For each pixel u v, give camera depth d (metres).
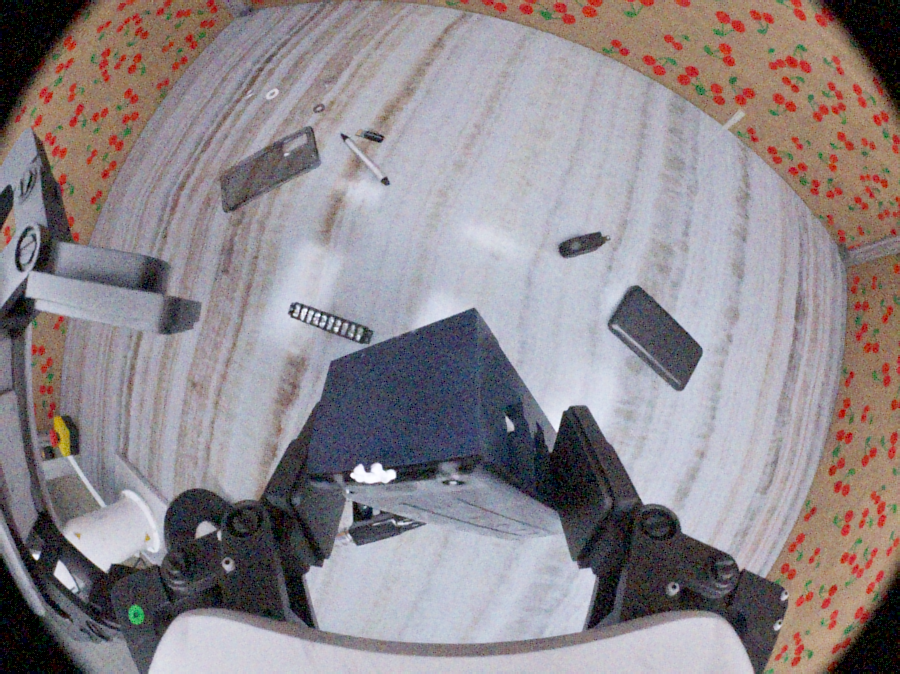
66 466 1.041
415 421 0.062
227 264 0.379
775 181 0.381
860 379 0.293
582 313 0.372
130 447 0.367
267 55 0.400
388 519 0.240
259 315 0.375
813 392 0.362
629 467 0.362
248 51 0.402
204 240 0.381
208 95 0.398
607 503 0.063
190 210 0.384
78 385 0.374
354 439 0.068
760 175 0.381
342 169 0.383
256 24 0.408
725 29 0.198
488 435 0.058
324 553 0.071
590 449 0.078
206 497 0.319
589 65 0.391
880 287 0.245
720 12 0.173
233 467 0.366
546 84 0.388
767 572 0.344
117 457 0.350
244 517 0.056
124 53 0.201
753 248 0.375
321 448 0.071
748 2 0.113
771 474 0.357
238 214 0.382
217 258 0.380
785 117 0.259
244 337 0.374
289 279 0.377
